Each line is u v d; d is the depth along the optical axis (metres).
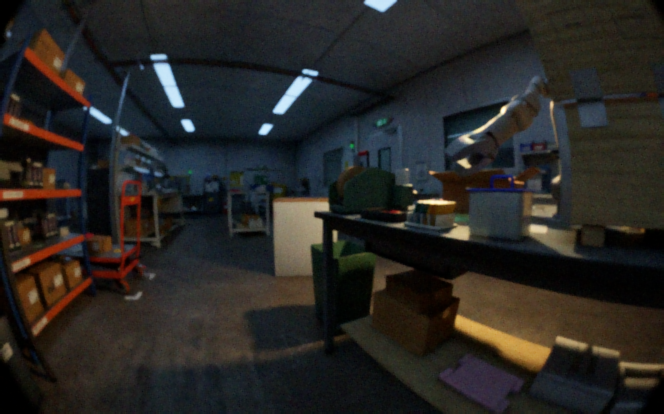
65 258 0.782
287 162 9.454
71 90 0.673
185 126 5.927
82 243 0.995
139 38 1.760
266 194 4.103
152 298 1.318
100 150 5.411
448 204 0.518
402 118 3.986
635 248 0.138
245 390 0.698
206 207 7.305
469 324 0.933
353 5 1.963
